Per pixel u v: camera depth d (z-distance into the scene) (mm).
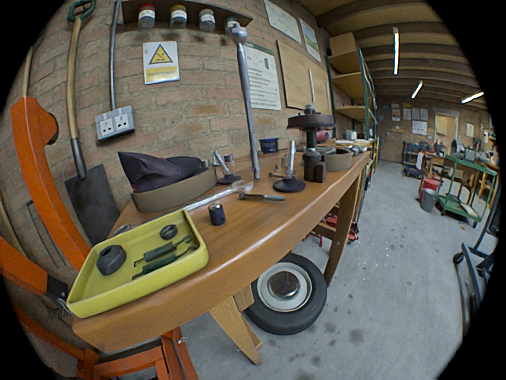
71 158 247
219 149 627
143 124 405
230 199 186
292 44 714
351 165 267
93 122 276
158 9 205
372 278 652
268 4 484
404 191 1514
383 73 1457
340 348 374
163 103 426
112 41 189
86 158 291
